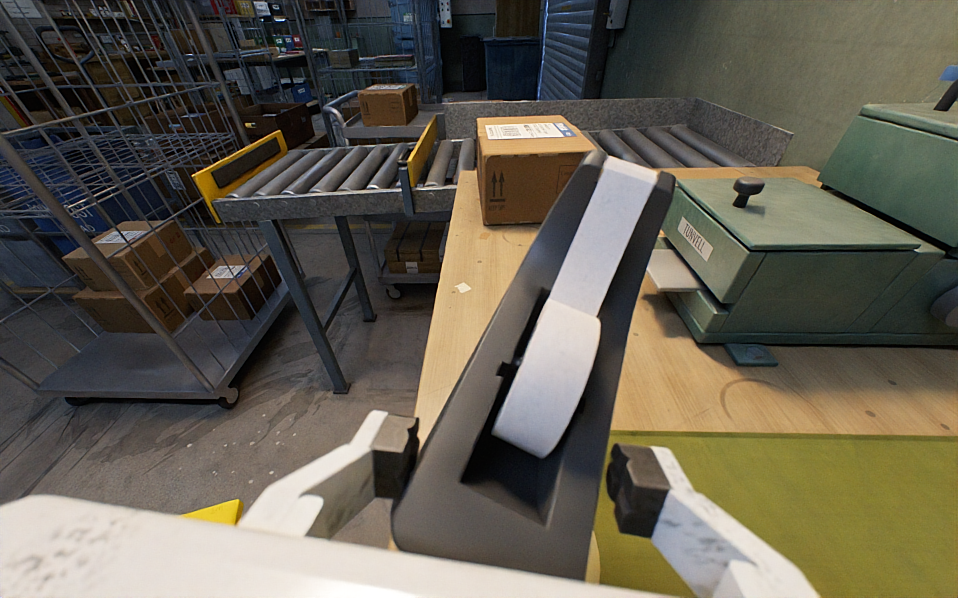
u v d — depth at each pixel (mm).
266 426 1314
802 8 820
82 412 1382
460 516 91
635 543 231
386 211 906
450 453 102
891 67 638
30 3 4770
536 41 4427
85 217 1670
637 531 91
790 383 329
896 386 323
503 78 4718
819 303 322
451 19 6435
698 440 286
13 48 4366
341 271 2125
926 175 298
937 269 294
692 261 371
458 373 348
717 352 361
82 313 1869
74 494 1138
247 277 1517
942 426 292
